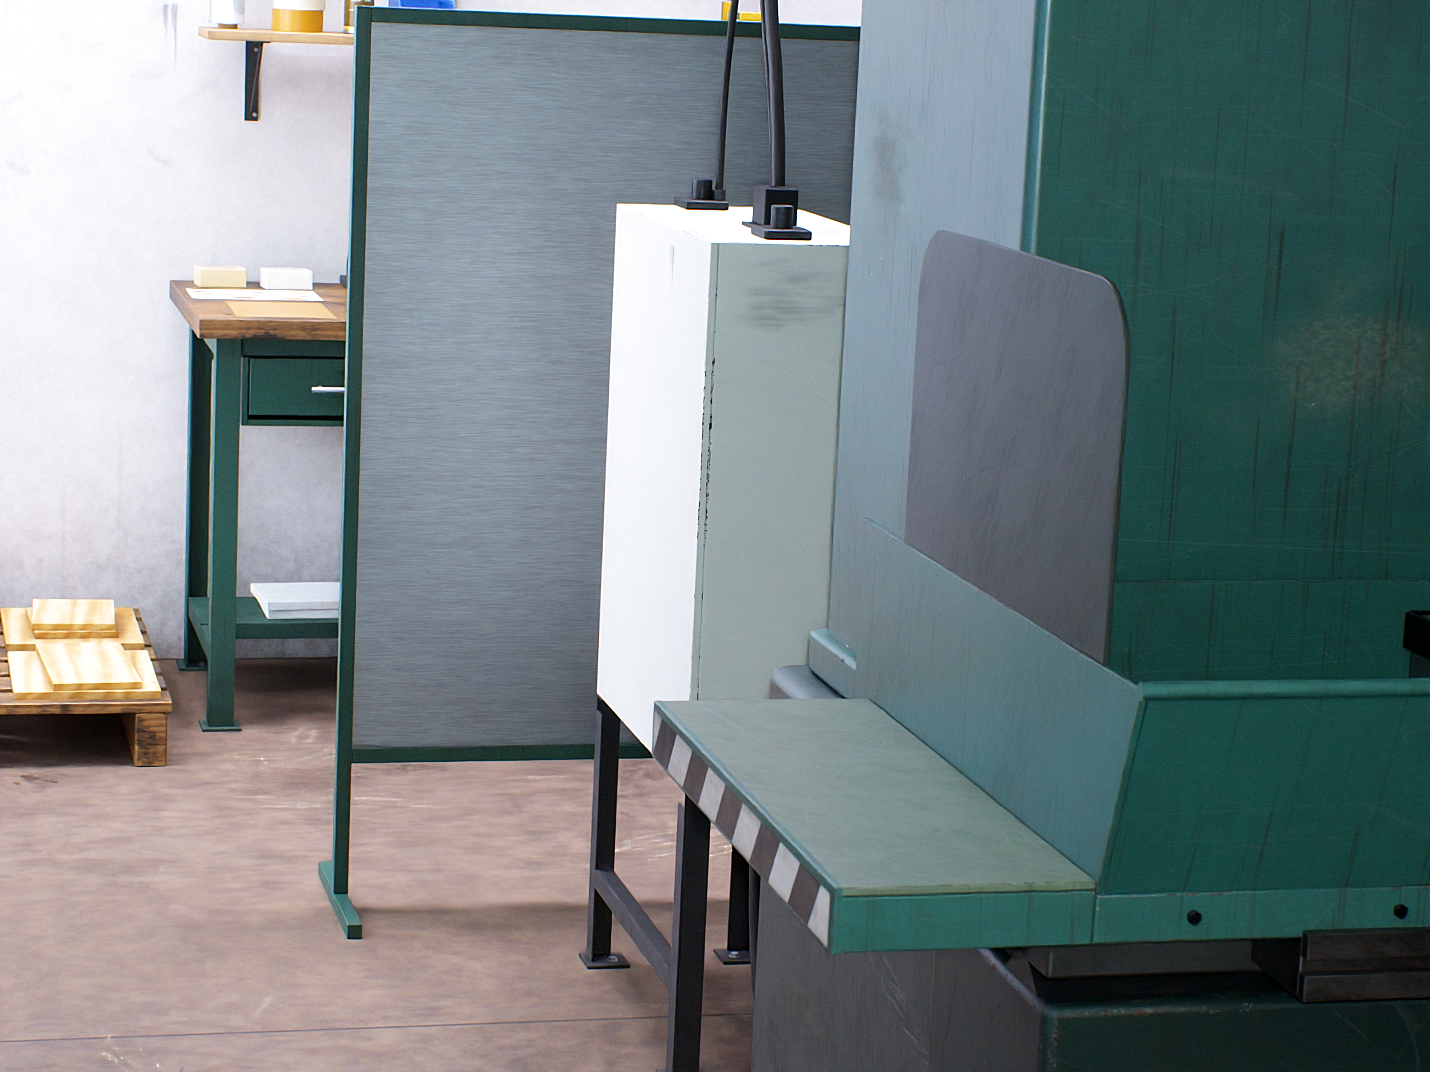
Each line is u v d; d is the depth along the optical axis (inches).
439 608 212.26
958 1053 109.81
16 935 205.06
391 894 217.52
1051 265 98.92
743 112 211.00
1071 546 97.24
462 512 211.43
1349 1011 104.23
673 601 183.00
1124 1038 102.44
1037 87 119.99
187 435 278.36
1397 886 97.58
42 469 277.94
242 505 282.72
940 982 111.69
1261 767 94.06
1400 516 126.70
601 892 201.44
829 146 212.83
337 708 211.79
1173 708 92.26
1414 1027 104.92
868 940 93.67
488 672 213.88
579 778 249.90
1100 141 120.81
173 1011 192.14
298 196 278.90
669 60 209.17
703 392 176.31
